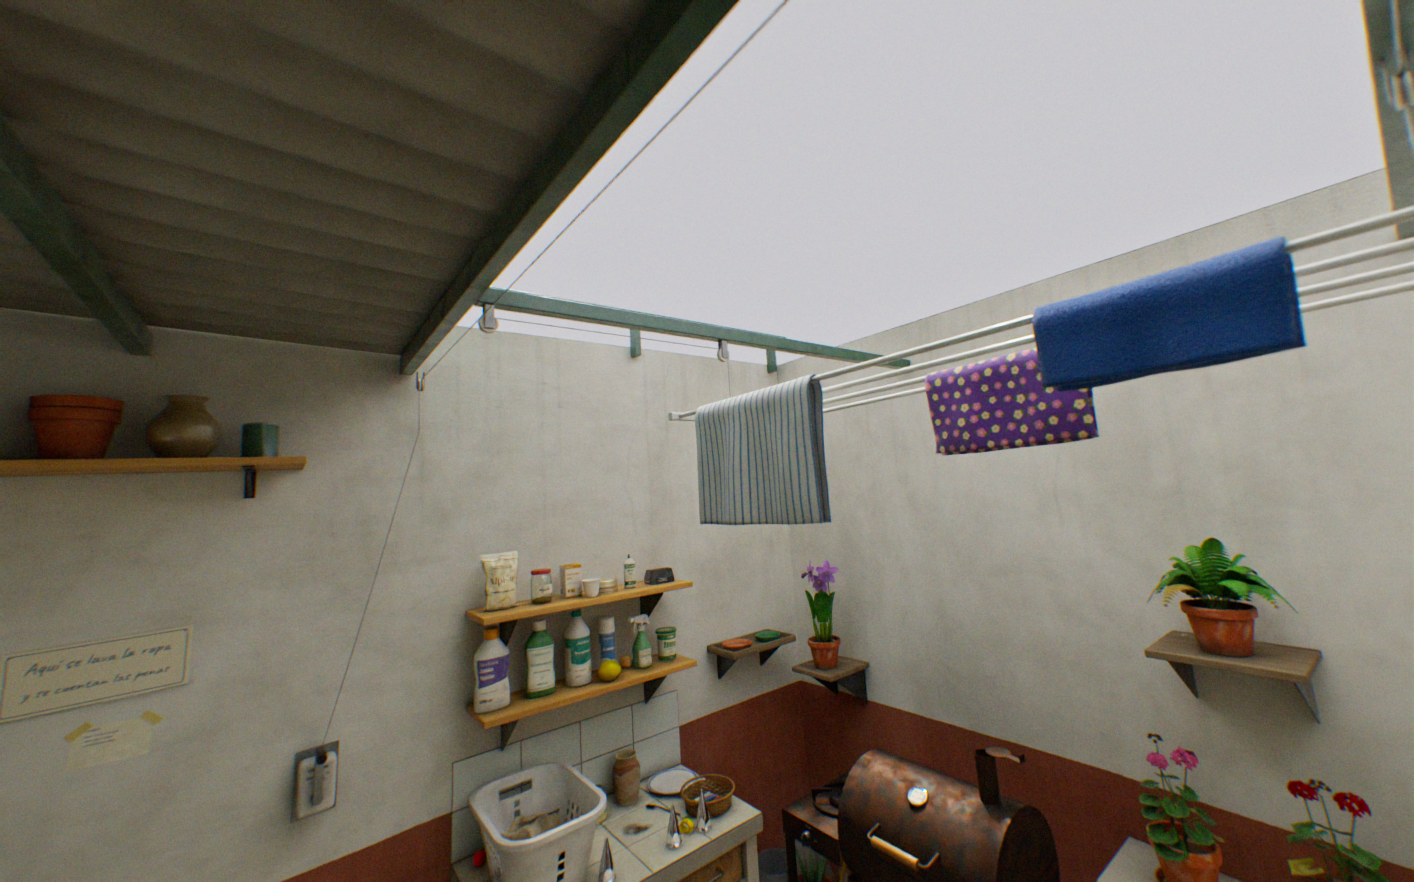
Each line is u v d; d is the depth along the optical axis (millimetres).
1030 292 2053
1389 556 1391
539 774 1966
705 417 1507
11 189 807
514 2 655
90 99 798
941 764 2268
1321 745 1470
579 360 2372
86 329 1505
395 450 1895
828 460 2794
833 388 1361
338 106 779
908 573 2417
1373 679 1407
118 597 1471
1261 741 1552
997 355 2143
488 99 778
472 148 883
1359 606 1424
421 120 829
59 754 1385
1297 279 1521
